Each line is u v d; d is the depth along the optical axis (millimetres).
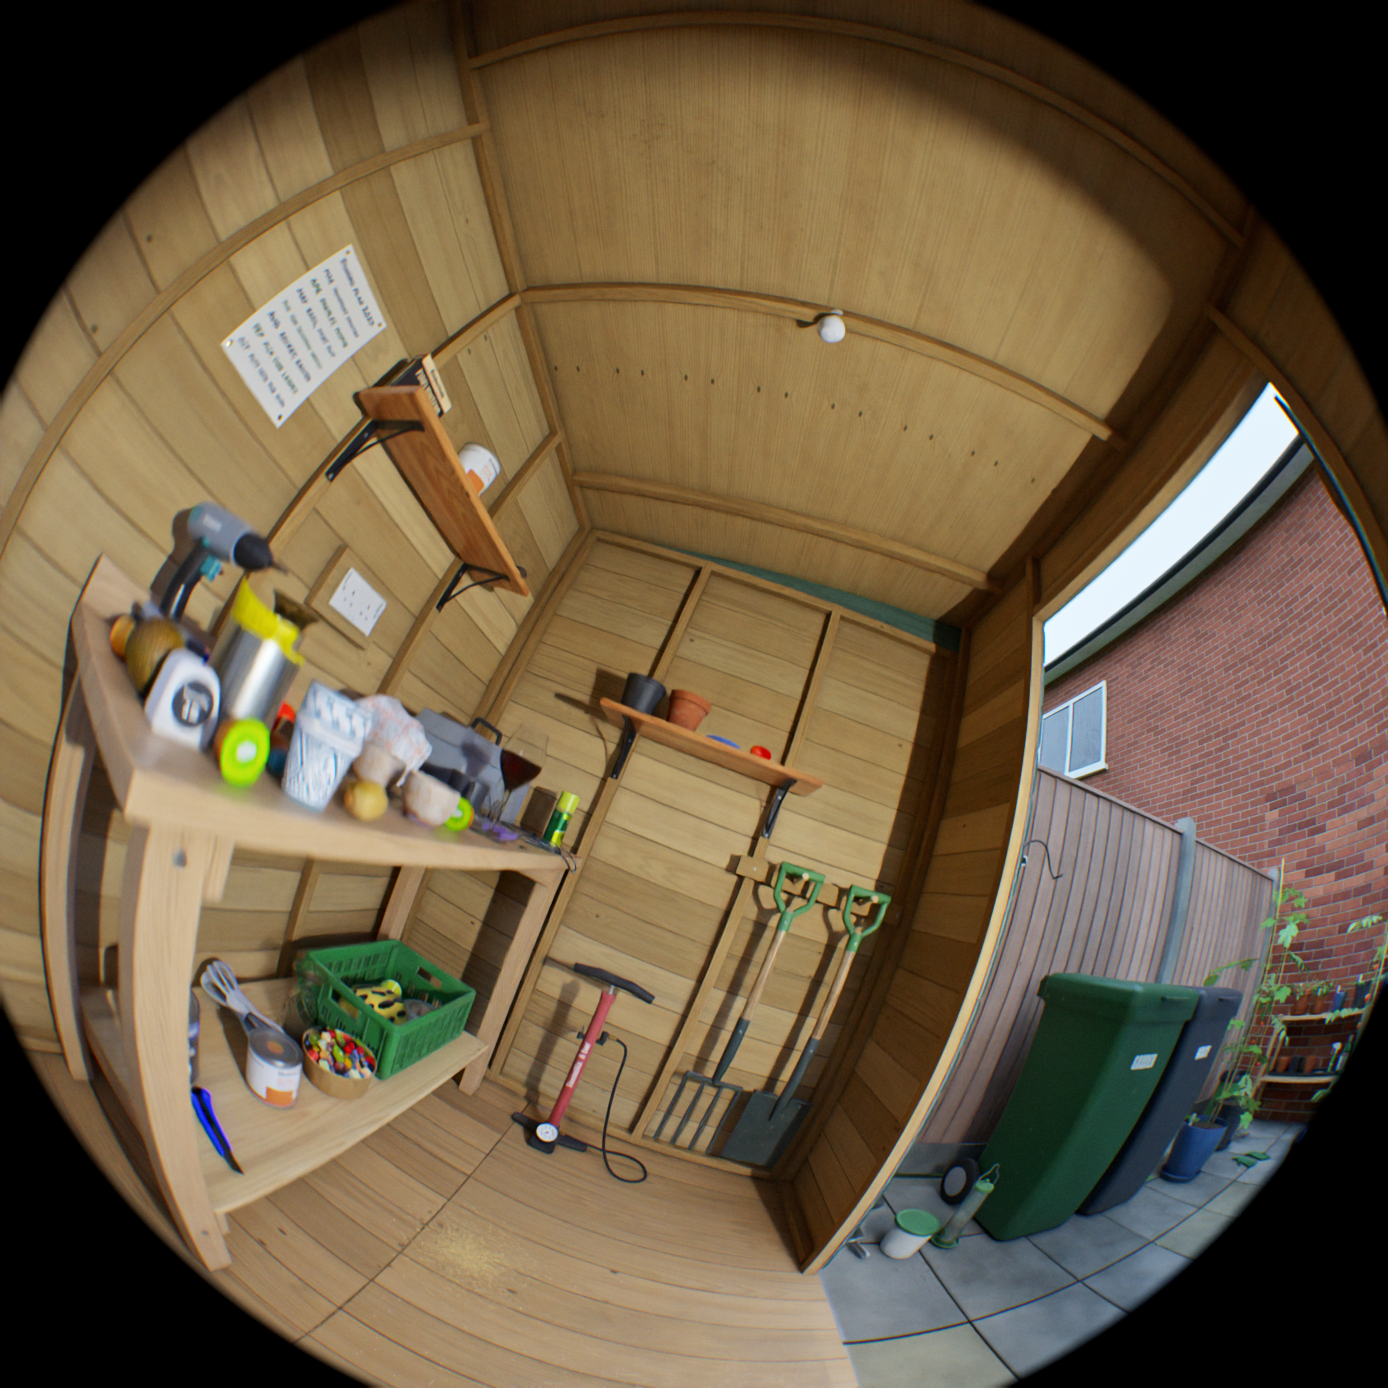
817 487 1268
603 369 1057
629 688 1384
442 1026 867
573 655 1623
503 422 1064
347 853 365
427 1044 809
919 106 225
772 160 443
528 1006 1225
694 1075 1066
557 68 234
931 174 364
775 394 1011
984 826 1055
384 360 623
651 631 1648
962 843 1138
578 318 906
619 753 1468
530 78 250
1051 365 623
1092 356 540
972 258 499
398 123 220
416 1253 294
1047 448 818
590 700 1565
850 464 1145
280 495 555
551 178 524
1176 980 1149
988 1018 1263
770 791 1453
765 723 1528
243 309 285
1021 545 1142
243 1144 212
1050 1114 715
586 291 791
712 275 737
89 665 165
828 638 1590
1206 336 273
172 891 177
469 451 846
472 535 964
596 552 1773
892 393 891
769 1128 1008
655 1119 1089
